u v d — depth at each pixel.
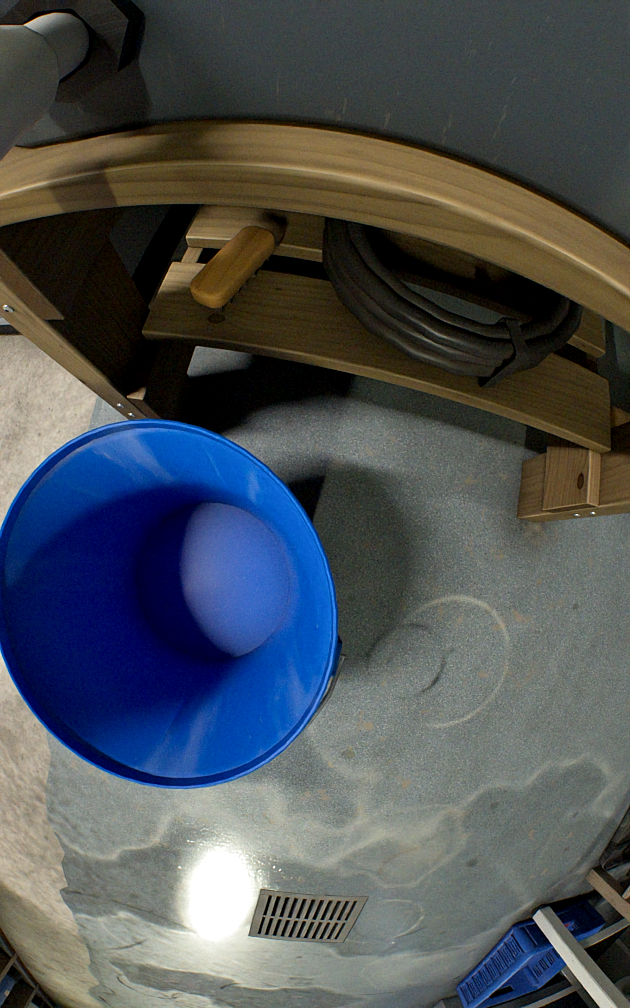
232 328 0.309
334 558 0.496
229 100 0.064
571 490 0.368
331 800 0.466
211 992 0.382
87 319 0.221
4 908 0.364
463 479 0.515
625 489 0.298
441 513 0.509
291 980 0.407
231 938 0.420
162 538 0.477
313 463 0.504
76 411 0.494
